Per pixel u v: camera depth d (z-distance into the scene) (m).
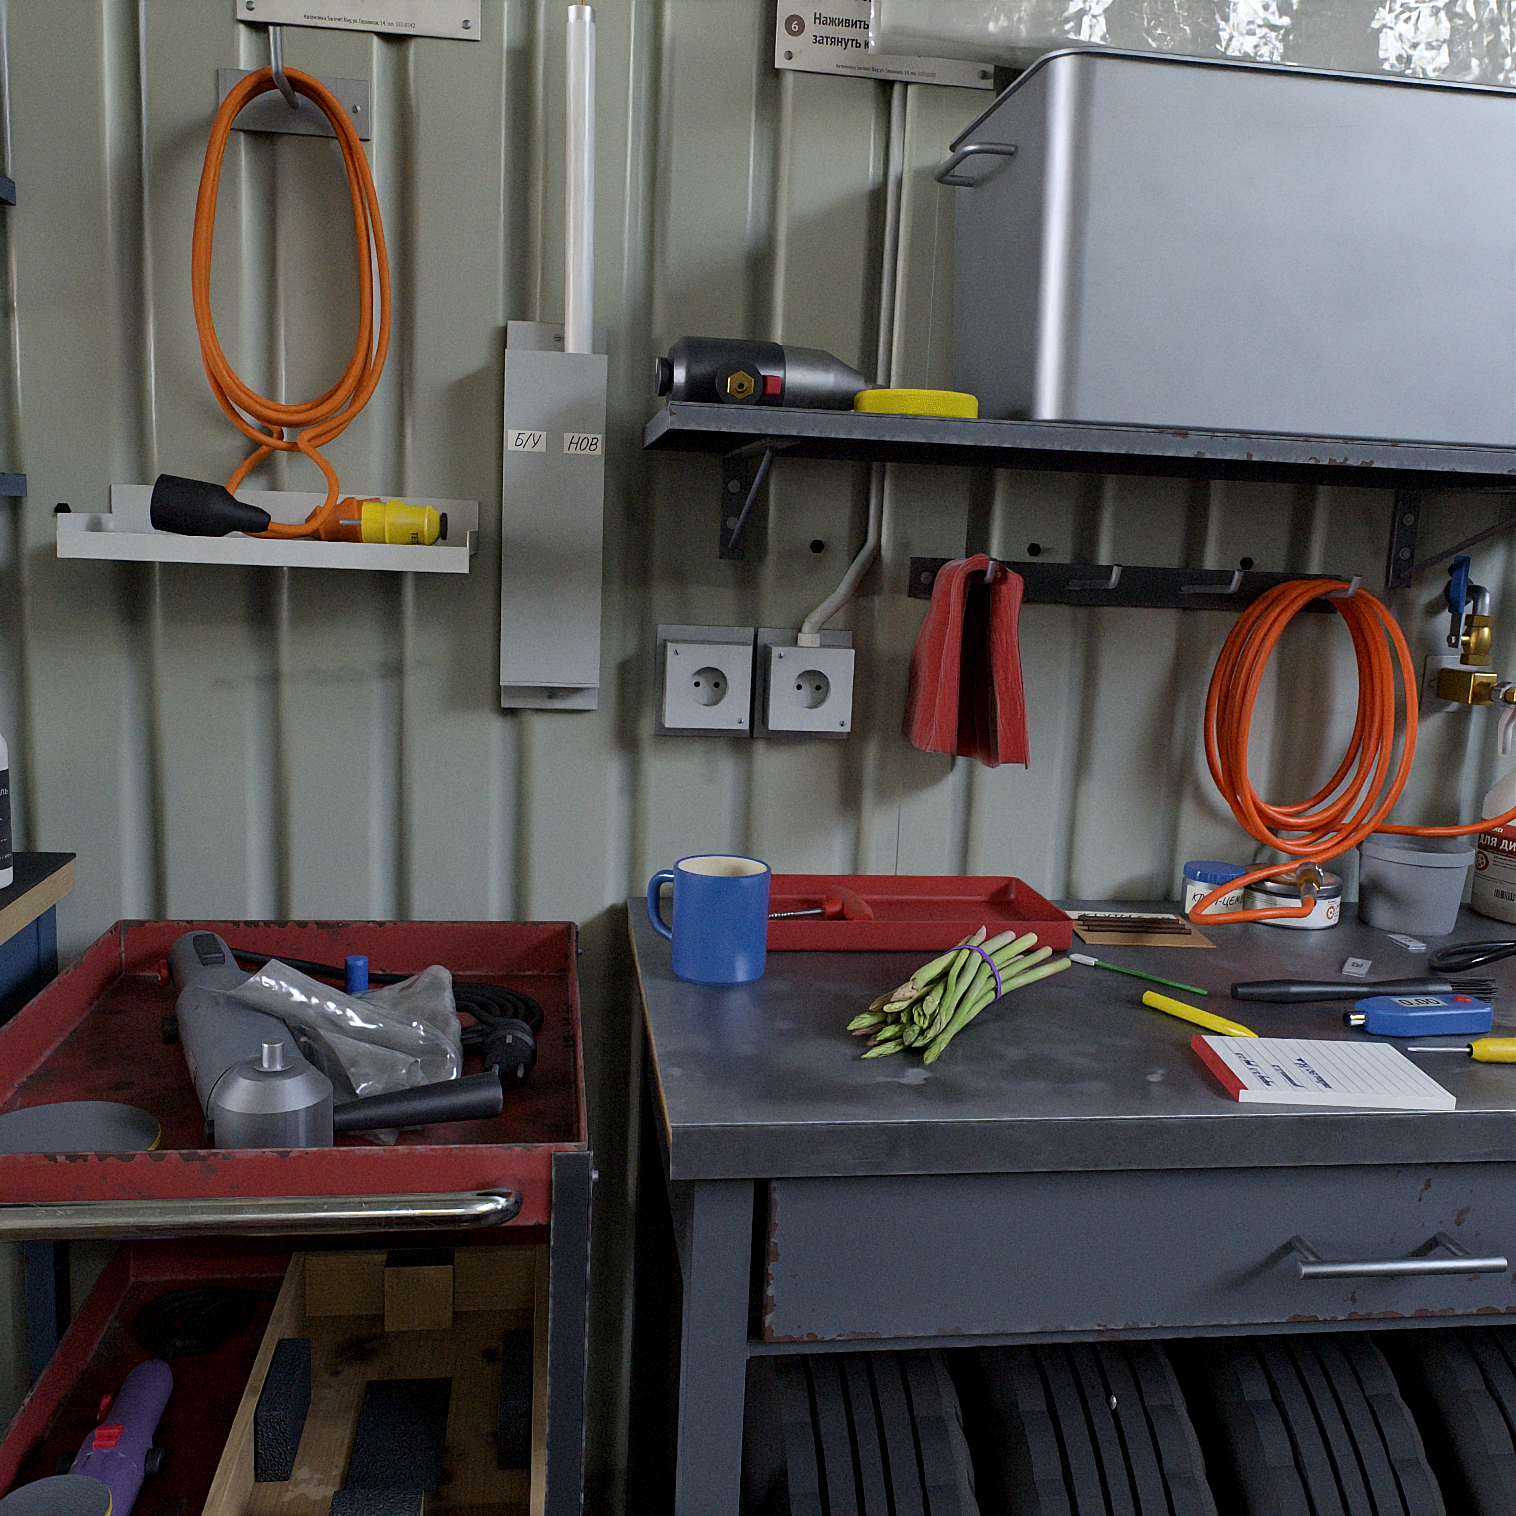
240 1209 0.788
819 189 1.335
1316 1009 1.164
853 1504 1.018
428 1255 1.277
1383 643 1.414
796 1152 0.901
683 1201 1.031
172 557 1.164
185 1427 1.142
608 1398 1.524
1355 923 1.443
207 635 1.324
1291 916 1.258
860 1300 0.948
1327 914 1.412
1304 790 1.507
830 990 1.157
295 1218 0.790
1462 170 1.096
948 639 1.317
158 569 1.309
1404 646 1.392
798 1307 0.943
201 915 1.366
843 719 1.370
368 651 1.347
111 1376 1.205
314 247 1.281
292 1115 0.871
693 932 1.148
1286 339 1.105
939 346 1.374
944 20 1.234
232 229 1.269
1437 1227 1.002
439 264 1.298
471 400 1.322
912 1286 0.952
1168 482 1.430
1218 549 1.449
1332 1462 1.084
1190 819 1.495
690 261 1.329
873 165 1.340
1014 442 1.074
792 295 1.347
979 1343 0.980
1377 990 1.176
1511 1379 1.144
